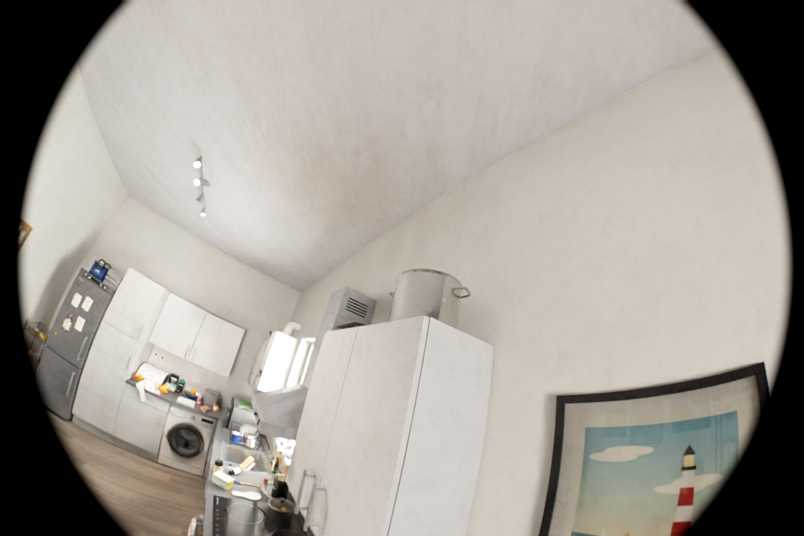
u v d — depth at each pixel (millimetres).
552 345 543
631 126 539
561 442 377
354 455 454
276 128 1148
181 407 1634
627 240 474
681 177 361
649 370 313
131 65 577
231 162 1415
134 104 847
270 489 1031
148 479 887
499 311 744
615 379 368
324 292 2537
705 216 289
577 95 699
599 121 673
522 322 655
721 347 193
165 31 489
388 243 1751
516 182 957
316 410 711
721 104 224
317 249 2345
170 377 1910
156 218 2317
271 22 606
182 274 2486
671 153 395
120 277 1568
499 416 552
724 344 189
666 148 412
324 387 746
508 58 671
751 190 172
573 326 519
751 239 173
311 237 2164
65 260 1053
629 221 483
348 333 795
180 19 466
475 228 1048
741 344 155
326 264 2606
